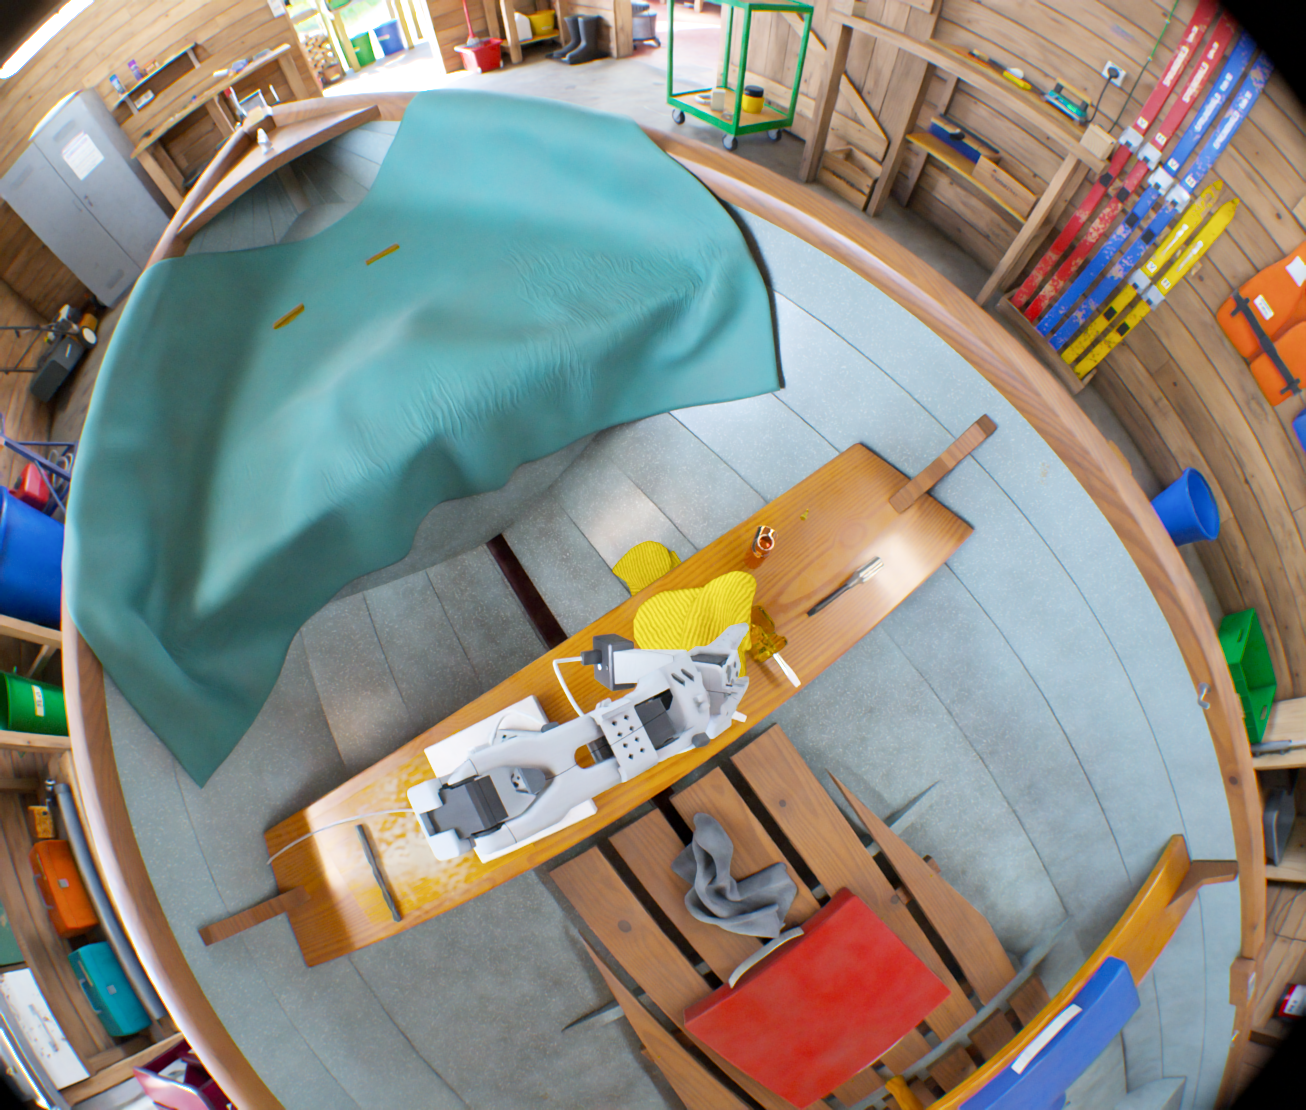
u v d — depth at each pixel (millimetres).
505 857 475
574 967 619
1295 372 413
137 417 442
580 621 821
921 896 593
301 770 569
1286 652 711
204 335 537
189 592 460
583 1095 508
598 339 546
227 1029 264
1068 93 656
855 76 1309
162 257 447
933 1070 461
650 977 582
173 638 450
